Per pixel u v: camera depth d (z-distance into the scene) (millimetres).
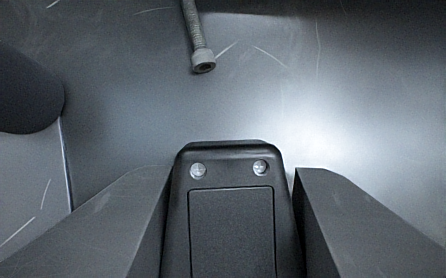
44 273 59
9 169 110
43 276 59
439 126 121
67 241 67
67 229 71
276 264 80
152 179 91
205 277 79
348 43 123
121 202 80
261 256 79
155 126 116
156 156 115
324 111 120
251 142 83
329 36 123
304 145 118
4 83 83
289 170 117
